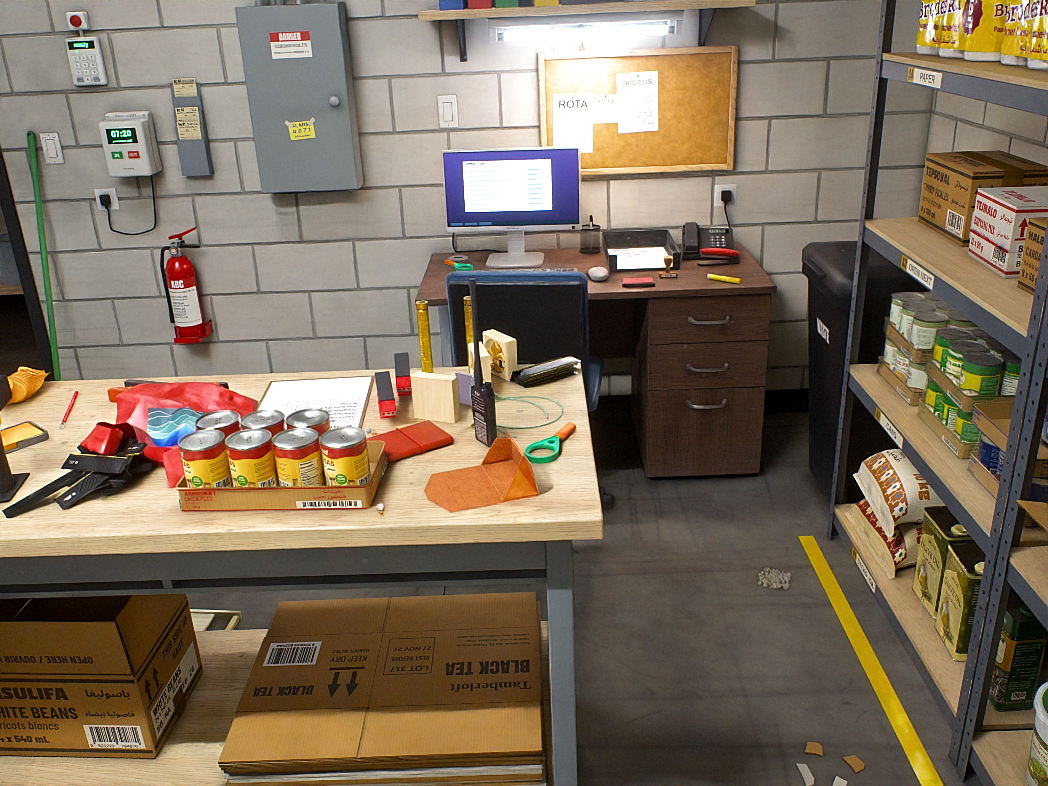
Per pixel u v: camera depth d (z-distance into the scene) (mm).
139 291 3746
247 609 2801
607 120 3456
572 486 1564
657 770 2159
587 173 3527
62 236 3659
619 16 3078
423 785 1802
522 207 3389
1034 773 1893
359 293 3744
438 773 1791
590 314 3590
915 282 2738
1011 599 2091
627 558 2970
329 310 3773
